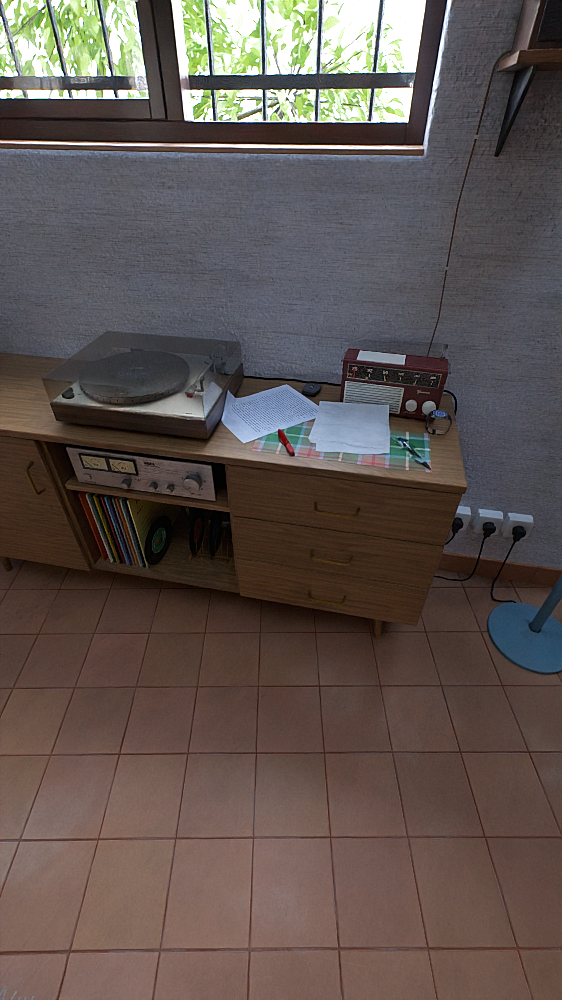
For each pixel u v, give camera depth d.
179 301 1.352
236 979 0.970
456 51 0.907
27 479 1.318
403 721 1.376
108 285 1.366
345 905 1.059
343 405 1.248
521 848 1.141
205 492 1.254
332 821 1.183
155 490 1.267
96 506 1.410
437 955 0.998
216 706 1.410
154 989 0.961
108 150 1.141
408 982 0.967
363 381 1.205
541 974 0.978
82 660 1.530
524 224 1.062
